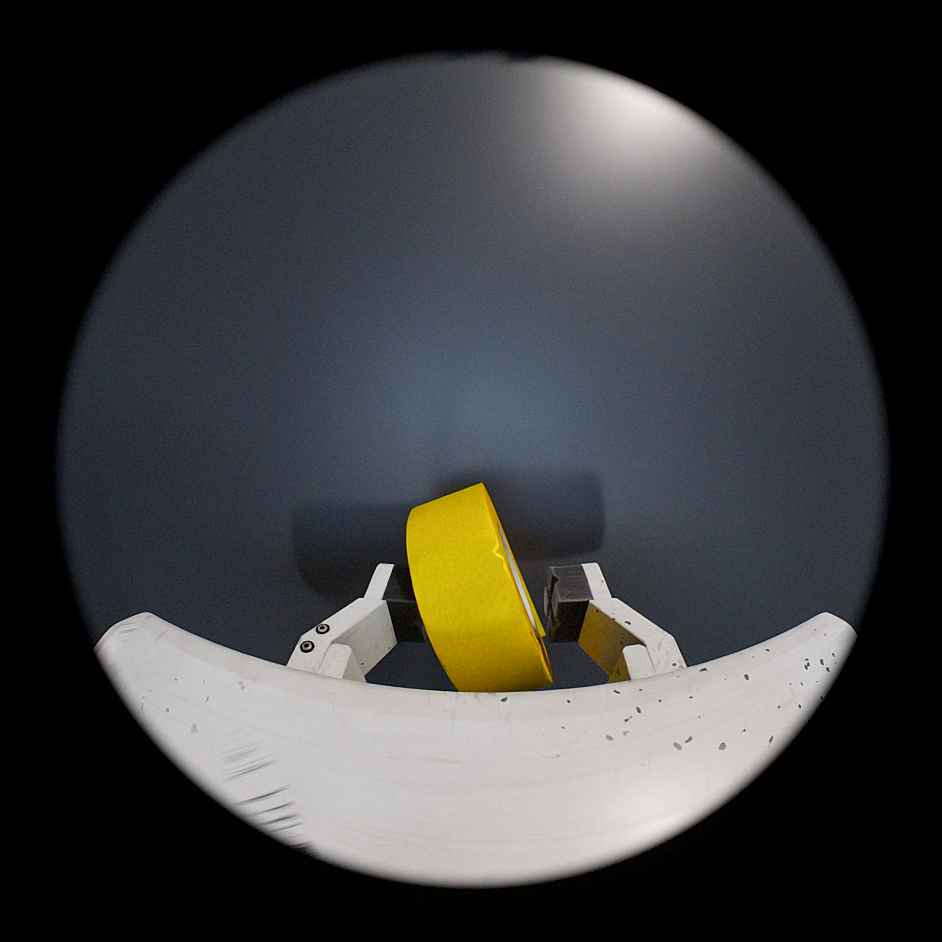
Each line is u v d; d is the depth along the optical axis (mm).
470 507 90
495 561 76
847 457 134
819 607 152
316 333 129
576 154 114
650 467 136
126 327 125
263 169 113
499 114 110
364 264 125
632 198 118
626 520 140
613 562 142
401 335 130
